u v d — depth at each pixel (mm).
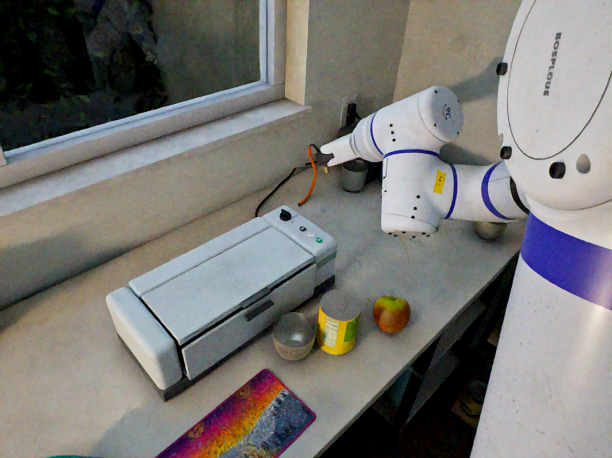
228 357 780
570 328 203
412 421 1482
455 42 1273
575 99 175
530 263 230
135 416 693
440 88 706
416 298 927
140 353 680
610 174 160
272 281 762
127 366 764
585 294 195
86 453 644
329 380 762
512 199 590
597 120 161
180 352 758
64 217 870
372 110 1465
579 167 173
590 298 194
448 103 713
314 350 811
